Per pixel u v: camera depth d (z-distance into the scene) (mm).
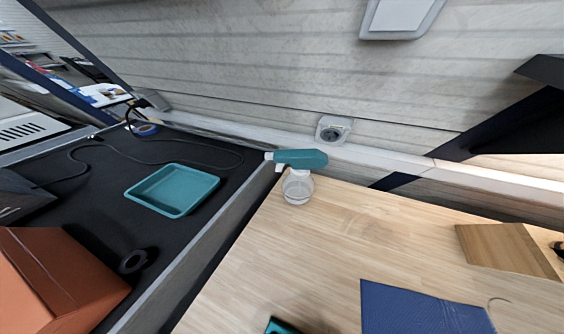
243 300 246
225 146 426
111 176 344
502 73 164
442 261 282
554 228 386
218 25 220
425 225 333
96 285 175
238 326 224
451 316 228
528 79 162
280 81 270
